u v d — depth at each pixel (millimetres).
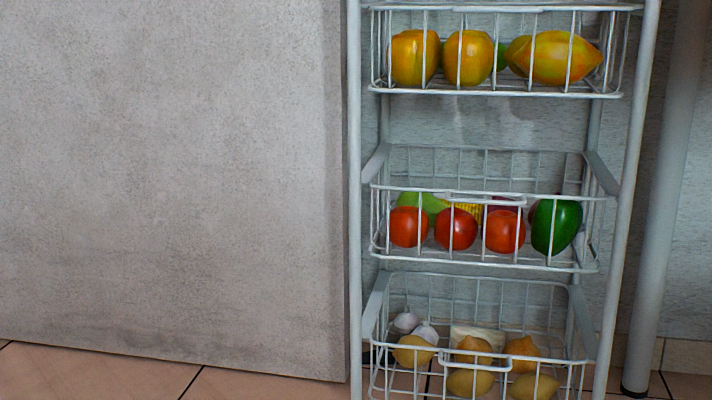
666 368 1200
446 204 1088
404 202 995
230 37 993
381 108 1121
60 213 1172
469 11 751
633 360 1106
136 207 1131
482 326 1213
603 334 881
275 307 1134
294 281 1108
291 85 996
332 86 982
